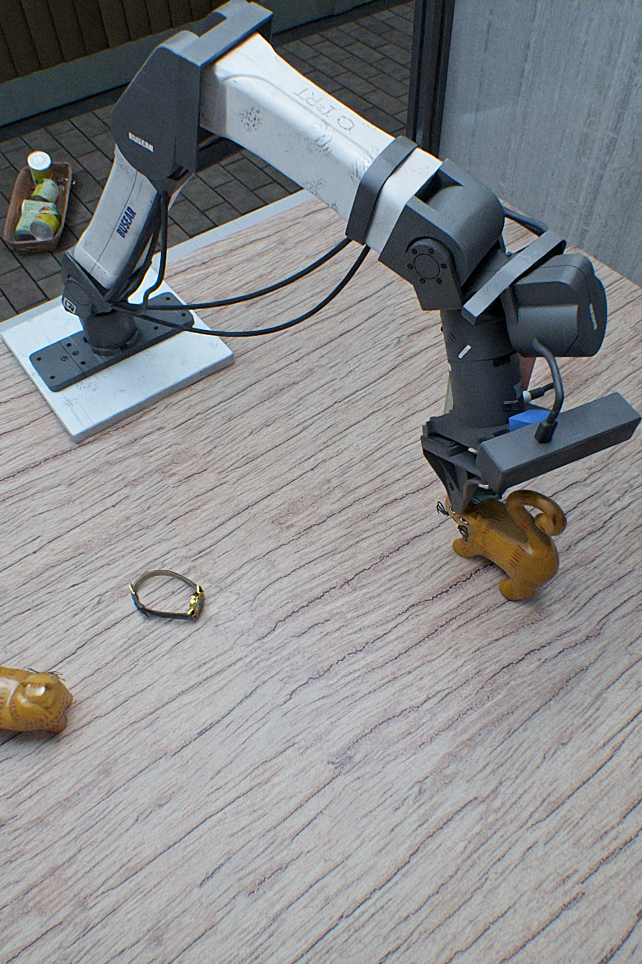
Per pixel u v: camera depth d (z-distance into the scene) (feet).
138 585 2.402
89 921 1.855
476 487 2.093
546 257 1.745
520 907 1.852
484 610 2.340
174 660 2.264
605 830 1.953
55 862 1.937
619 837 1.942
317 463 2.704
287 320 3.168
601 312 1.772
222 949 1.814
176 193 2.222
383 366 2.991
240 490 2.640
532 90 3.185
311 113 1.707
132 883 1.904
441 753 2.081
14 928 1.850
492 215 1.748
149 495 2.636
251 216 3.639
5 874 1.923
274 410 2.863
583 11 2.813
